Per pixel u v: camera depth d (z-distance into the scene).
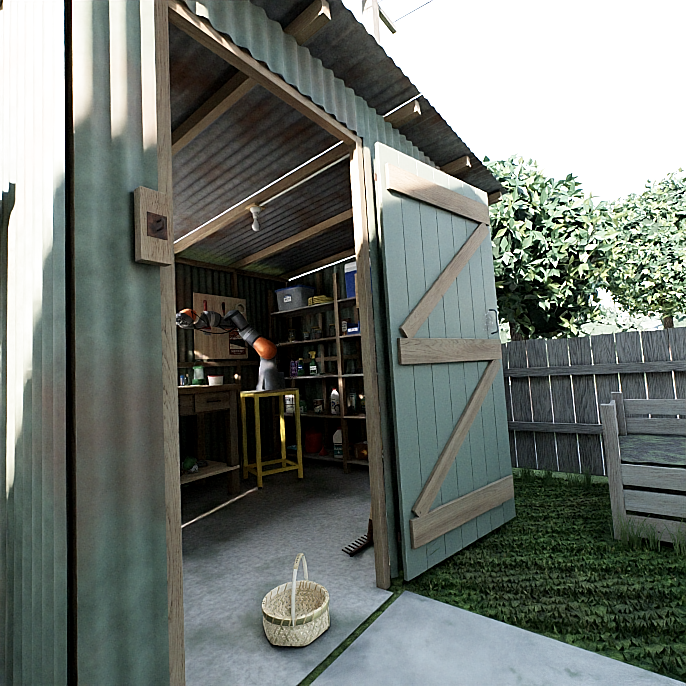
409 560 1.676
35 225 0.987
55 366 0.869
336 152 2.309
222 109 1.828
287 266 4.424
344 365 3.791
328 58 1.714
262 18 1.369
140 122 1.000
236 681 1.211
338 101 1.716
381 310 1.842
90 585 0.811
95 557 0.820
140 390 0.937
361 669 1.235
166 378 0.994
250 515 2.640
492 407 2.227
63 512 0.842
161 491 0.943
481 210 2.321
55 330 0.875
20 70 1.116
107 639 0.834
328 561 1.939
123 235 0.929
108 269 0.908
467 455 2.024
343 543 2.130
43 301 0.928
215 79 1.746
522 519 2.328
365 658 1.281
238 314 3.474
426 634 1.378
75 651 0.801
